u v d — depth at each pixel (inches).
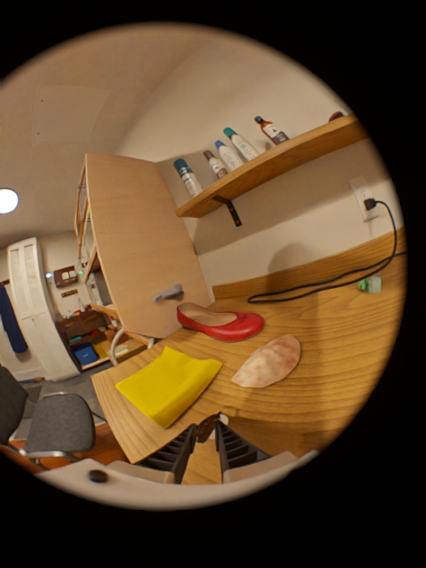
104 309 18.91
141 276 14.68
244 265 15.22
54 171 28.75
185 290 17.84
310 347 2.85
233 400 3.17
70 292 69.01
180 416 3.25
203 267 20.60
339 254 4.30
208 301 20.13
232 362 5.96
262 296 12.71
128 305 13.04
